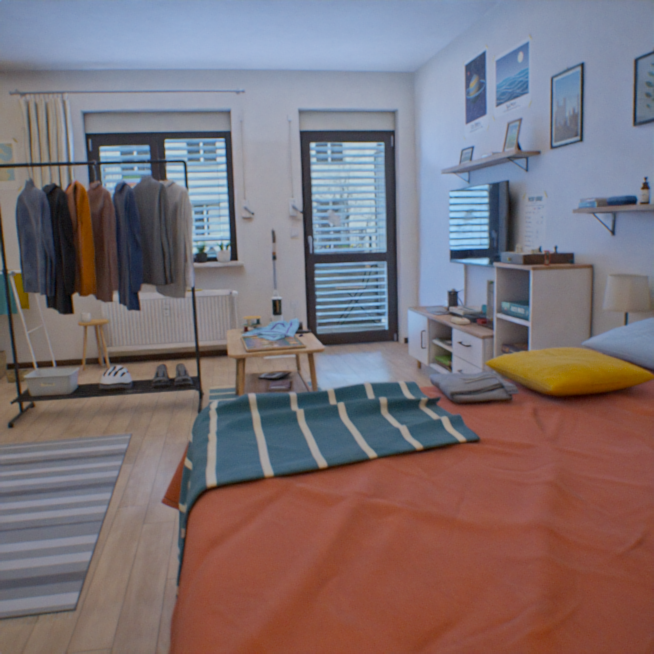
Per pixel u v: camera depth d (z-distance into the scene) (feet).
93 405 13.209
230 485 4.012
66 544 7.101
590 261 9.937
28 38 13.513
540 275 9.668
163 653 5.192
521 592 2.705
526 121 11.687
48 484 8.895
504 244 12.358
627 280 8.201
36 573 6.467
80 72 16.334
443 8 12.748
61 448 10.449
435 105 16.469
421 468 4.215
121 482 8.972
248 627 2.508
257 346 11.266
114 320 17.124
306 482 4.021
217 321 17.671
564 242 10.673
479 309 13.400
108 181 17.720
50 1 11.454
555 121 10.643
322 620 2.568
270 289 18.255
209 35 14.039
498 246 12.635
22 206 12.152
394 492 3.836
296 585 2.776
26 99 15.676
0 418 12.389
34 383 12.111
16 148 16.332
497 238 12.656
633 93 8.509
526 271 11.036
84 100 16.468
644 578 2.763
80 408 12.998
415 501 3.649
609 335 6.920
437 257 17.109
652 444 4.365
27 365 17.245
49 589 6.160
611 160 9.201
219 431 4.952
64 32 13.276
